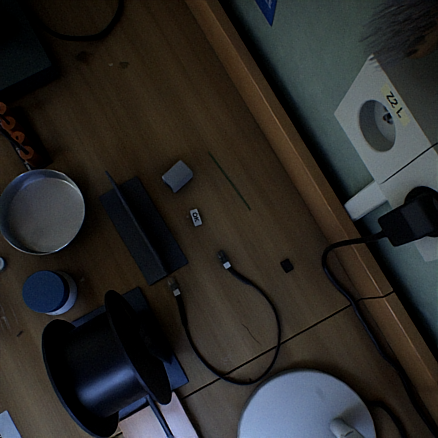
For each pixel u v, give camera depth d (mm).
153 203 479
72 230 465
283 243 474
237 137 490
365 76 243
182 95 496
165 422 435
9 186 452
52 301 429
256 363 457
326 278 469
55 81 498
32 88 489
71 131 490
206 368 456
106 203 476
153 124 491
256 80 435
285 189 482
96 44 504
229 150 488
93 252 472
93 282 467
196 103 495
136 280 468
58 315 463
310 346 459
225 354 458
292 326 462
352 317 463
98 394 332
